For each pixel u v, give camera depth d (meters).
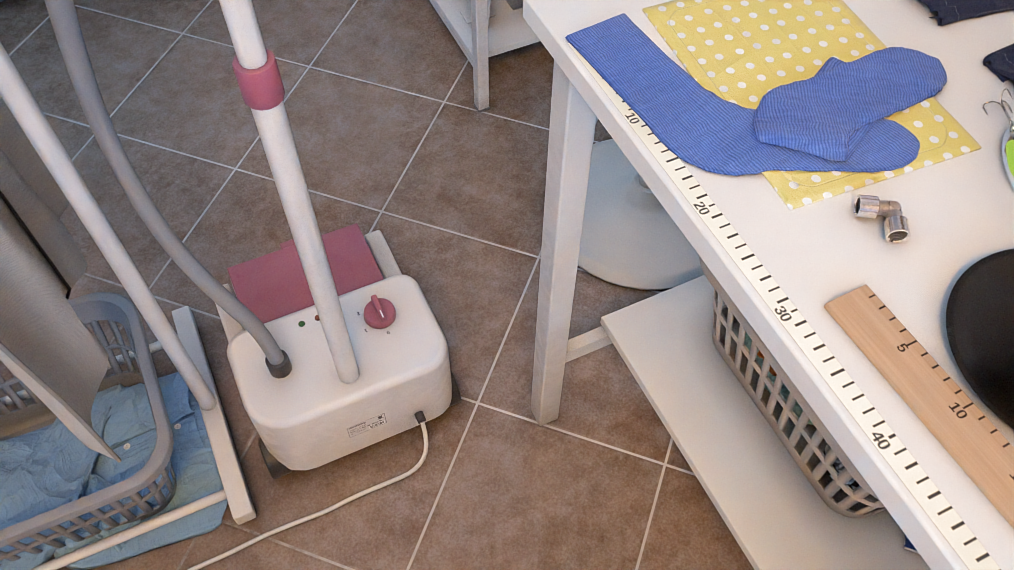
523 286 1.547
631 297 1.536
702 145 0.648
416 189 1.674
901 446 0.515
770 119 0.653
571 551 1.278
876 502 0.987
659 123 0.661
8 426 1.373
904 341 0.551
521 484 1.337
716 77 0.691
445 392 1.317
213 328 1.492
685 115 0.666
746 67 0.698
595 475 1.346
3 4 1.979
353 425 1.252
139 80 1.840
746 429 1.155
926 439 0.518
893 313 0.569
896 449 0.513
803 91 0.674
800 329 0.560
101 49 1.895
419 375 1.227
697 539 1.290
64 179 0.896
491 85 1.841
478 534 1.292
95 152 1.722
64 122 1.768
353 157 1.720
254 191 1.668
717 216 0.613
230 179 1.684
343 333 1.107
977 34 0.729
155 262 1.570
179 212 1.637
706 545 1.285
